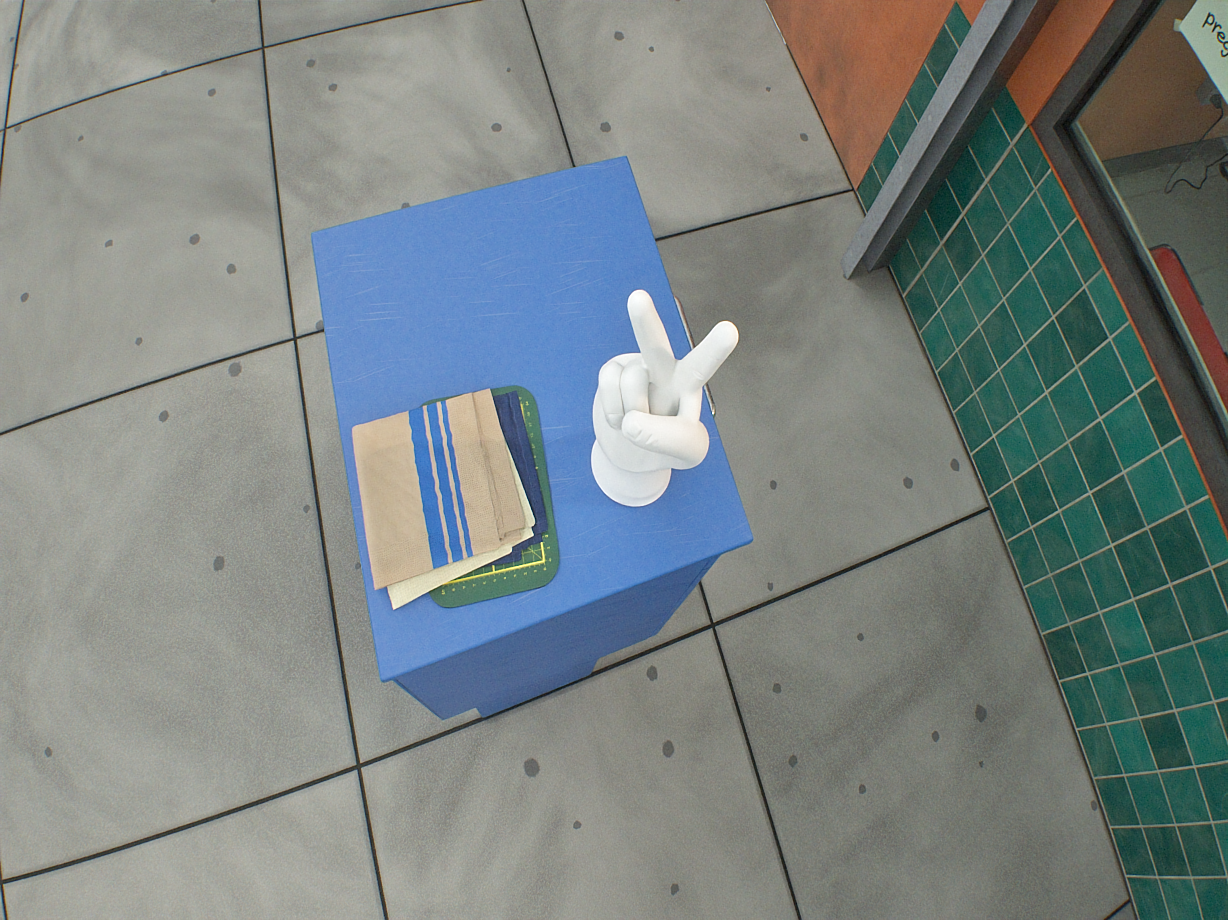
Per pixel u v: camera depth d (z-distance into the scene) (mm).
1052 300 1526
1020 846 1583
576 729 1564
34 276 1758
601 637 948
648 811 1526
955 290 1835
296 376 1757
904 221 1888
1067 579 1638
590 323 756
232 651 1527
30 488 1578
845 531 1793
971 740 1654
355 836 1440
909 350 1997
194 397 1705
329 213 1921
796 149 2193
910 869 1543
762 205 2103
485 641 637
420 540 644
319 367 1770
